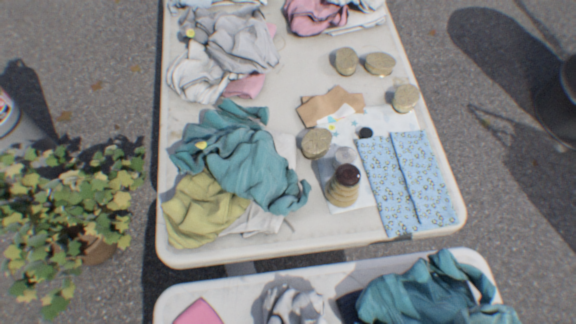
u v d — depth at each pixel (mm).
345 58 1117
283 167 896
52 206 1321
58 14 2083
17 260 1032
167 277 1413
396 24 2146
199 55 1071
